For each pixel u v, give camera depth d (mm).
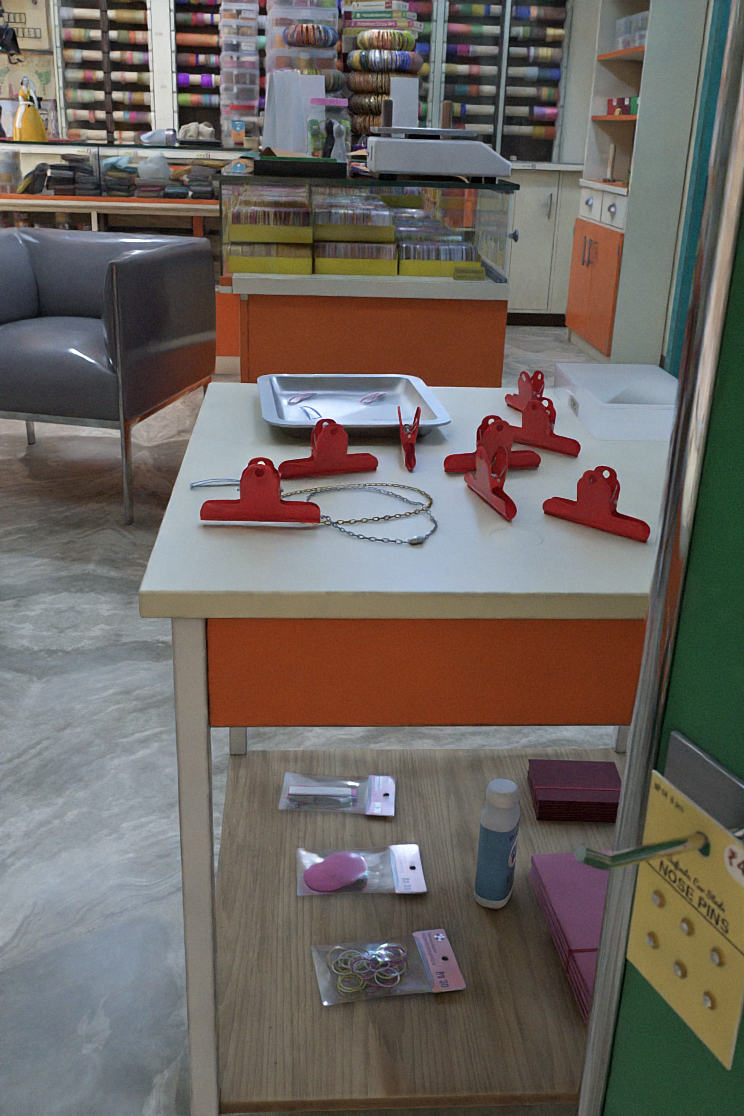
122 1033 1358
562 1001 1114
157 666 2269
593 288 5373
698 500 365
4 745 1967
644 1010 432
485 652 823
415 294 2398
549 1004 1109
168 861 1675
